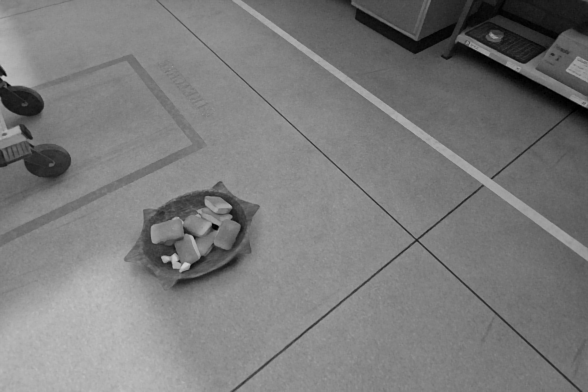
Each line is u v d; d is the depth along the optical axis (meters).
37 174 1.190
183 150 1.347
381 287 1.019
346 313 0.971
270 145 1.372
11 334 0.923
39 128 1.411
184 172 1.279
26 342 0.911
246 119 1.464
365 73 1.683
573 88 1.399
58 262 1.052
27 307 0.967
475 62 1.757
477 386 0.865
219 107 1.509
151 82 1.611
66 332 0.928
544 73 1.464
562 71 1.402
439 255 1.087
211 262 1.031
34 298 0.983
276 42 1.845
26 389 0.846
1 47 1.773
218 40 1.848
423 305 0.988
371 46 1.835
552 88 1.437
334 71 1.689
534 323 0.962
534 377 0.880
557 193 1.246
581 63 1.333
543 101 1.571
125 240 1.102
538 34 1.669
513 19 1.771
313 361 0.894
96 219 1.148
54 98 1.529
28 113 1.433
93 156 1.321
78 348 0.905
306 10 2.072
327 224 1.150
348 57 1.767
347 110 1.511
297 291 1.008
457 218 1.173
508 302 0.998
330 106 1.526
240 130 1.422
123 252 1.076
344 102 1.544
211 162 1.312
